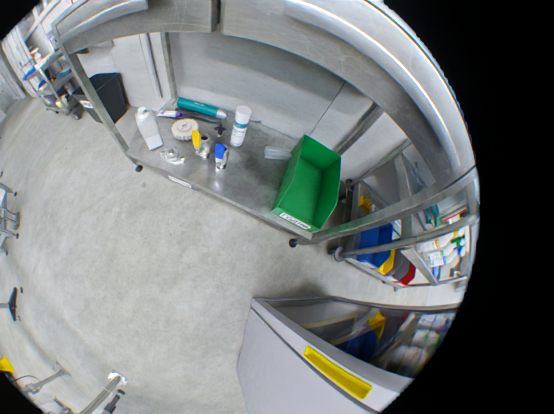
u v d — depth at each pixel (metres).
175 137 0.715
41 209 0.810
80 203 0.833
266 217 0.625
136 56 0.628
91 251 0.748
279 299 0.654
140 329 0.634
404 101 0.066
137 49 0.576
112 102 0.873
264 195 0.653
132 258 0.751
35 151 0.996
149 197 0.853
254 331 0.527
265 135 0.754
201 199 0.854
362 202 0.629
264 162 0.702
